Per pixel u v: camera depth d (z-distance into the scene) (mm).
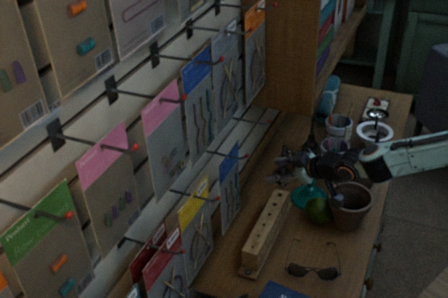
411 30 2990
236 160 1089
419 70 3118
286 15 1115
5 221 603
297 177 950
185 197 1090
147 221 947
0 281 493
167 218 1028
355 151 860
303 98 1220
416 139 796
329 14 1289
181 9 717
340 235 1290
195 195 937
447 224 2487
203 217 1010
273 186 1456
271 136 1628
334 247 1258
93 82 704
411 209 2582
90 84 698
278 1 1103
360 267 1203
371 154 806
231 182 1078
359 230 1303
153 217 967
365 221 1329
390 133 1555
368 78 3735
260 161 1555
